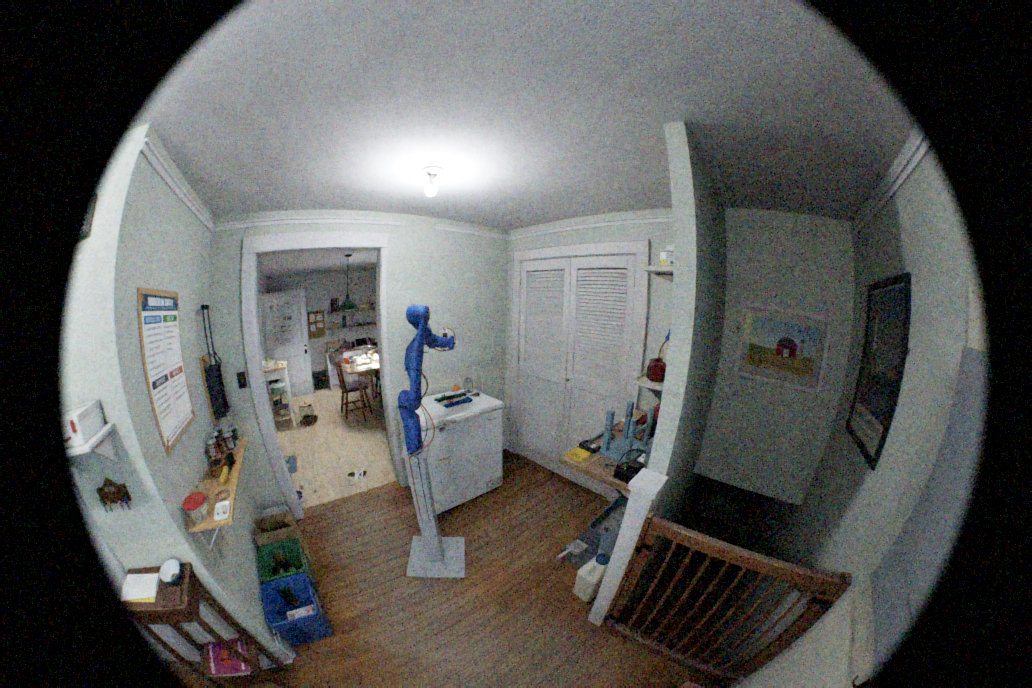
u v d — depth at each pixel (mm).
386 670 736
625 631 975
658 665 792
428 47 363
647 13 213
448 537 1812
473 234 2414
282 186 930
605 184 1370
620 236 1884
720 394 1557
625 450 1301
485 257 2565
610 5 216
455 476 2089
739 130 550
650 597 2041
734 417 1497
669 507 1301
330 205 1418
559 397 2564
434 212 1964
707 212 877
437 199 1672
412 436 1344
